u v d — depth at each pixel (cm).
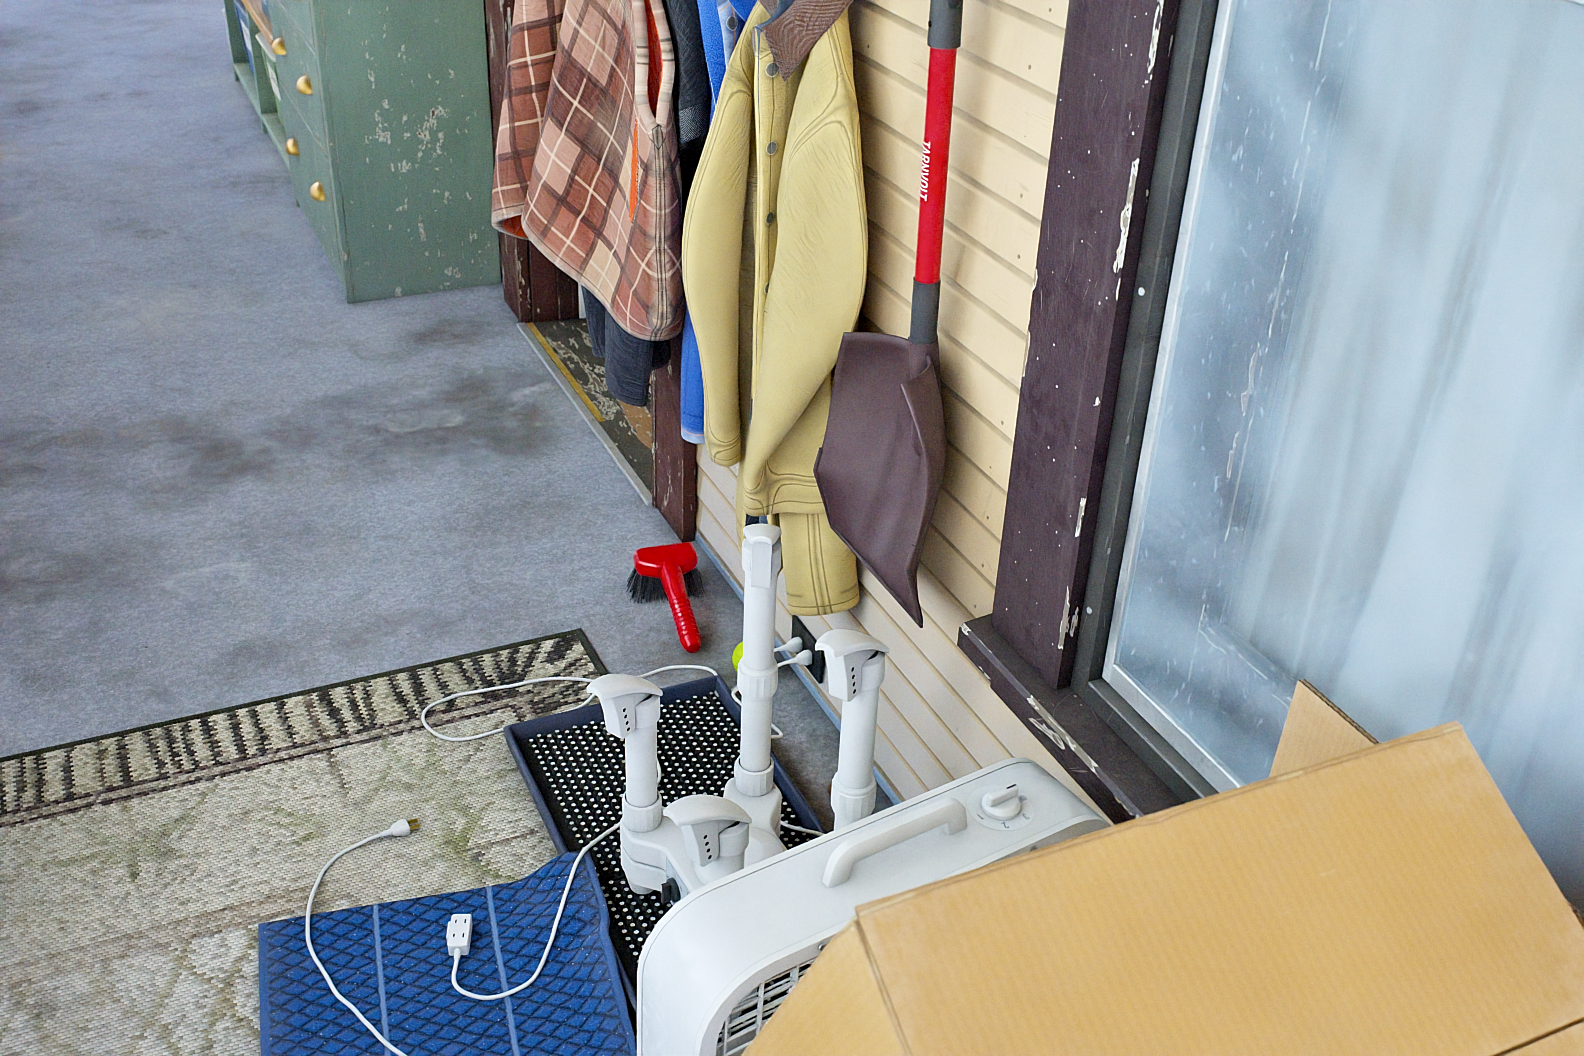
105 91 543.5
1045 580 184.0
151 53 585.9
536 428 344.3
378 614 281.9
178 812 235.3
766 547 194.7
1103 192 159.3
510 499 318.1
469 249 404.1
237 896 221.1
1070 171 163.9
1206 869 102.4
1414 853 106.7
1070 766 180.7
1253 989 98.7
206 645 272.2
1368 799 108.1
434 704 259.0
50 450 328.4
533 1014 204.4
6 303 390.4
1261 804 105.9
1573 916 106.9
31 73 558.5
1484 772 111.6
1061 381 172.9
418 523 308.9
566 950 212.6
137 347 371.8
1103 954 97.6
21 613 278.3
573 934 214.1
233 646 272.2
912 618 205.2
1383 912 103.7
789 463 228.7
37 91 540.6
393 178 386.8
